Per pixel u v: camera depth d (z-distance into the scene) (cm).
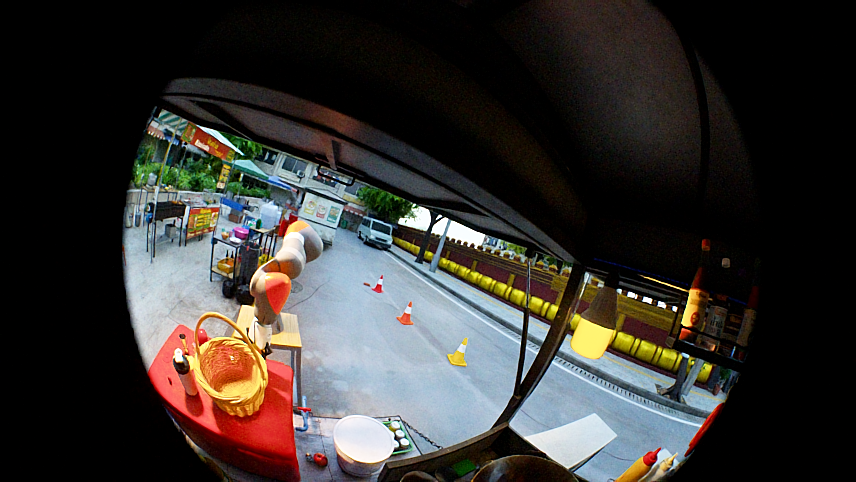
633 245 43.4
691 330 15.1
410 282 743.6
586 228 57.1
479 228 102.3
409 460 30.7
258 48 7.5
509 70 33.6
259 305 46.9
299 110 15.5
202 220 193.0
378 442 60.0
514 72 34.5
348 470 46.9
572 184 46.3
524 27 23.2
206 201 206.9
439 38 18.3
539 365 56.1
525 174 35.6
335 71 15.6
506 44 30.7
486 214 42.2
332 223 669.8
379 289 499.6
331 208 657.4
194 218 160.7
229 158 231.3
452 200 57.3
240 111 19.8
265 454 16.7
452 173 25.3
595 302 41.9
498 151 31.0
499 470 32.0
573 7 11.2
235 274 186.2
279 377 52.0
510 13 20.8
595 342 36.7
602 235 53.7
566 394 233.8
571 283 57.1
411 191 70.6
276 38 8.4
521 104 28.5
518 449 43.8
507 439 49.4
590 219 56.4
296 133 33.5
